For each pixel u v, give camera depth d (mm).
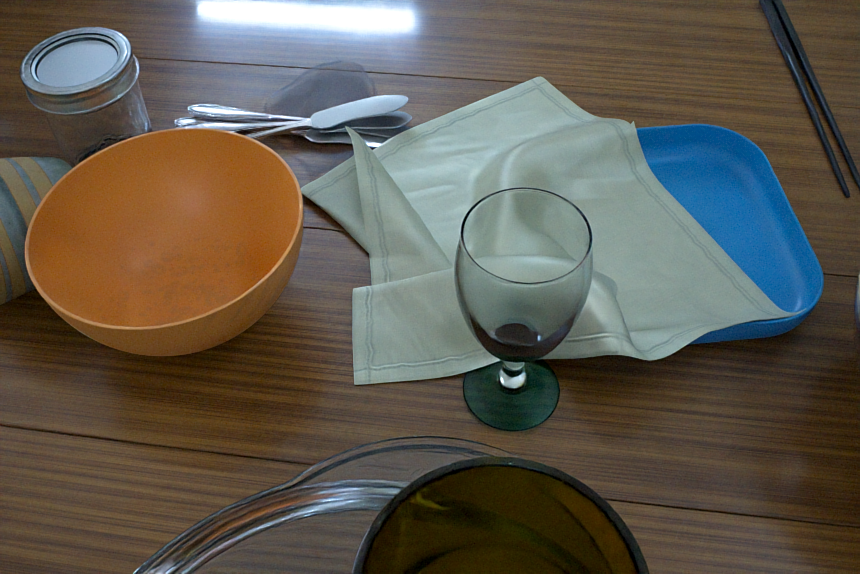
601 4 726
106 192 522
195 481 454
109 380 496
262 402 484
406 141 616
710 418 470
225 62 687
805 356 495
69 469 460
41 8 746
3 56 702
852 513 433
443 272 519
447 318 505
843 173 590
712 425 468
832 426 465
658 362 495
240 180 535
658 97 646
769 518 433
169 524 439
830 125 618
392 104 623
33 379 498
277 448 466
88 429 476
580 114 631
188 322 427
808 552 421
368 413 478
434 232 562
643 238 552
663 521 433
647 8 721
